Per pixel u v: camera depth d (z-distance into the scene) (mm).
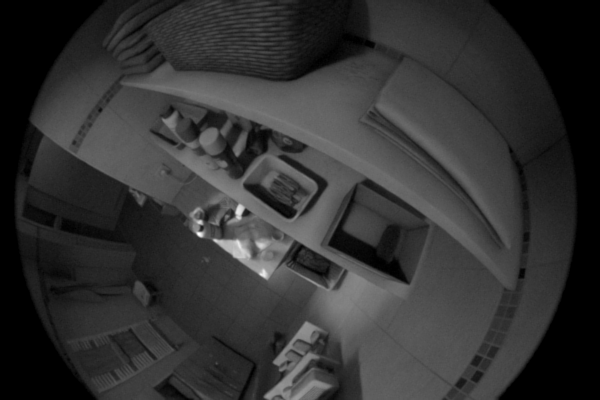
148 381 440
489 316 113
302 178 434
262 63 146
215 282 1659
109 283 956
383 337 375
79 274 647
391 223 457
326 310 987
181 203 976
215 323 1516
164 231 1824
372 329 455
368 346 400
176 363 894
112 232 1813
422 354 205
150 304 1347
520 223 112
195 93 179
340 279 1153
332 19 124
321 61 190
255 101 164
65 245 515
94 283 750
